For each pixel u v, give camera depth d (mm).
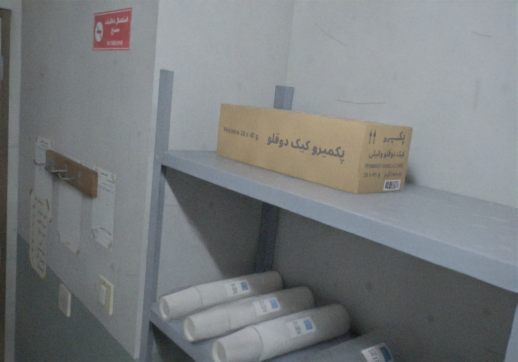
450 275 964
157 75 1074
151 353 1208
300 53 1269
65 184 1544
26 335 1977
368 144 799
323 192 791
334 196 767
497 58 880
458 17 934
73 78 1462
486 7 892
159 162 1079
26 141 1887
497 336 896
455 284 957
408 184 986
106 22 1256
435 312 992
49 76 1640
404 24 1027
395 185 875
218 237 1283
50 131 1650
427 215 700
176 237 1198
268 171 953
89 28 1351
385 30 1064
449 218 696
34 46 1763
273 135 958
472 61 916
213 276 1301
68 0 1473
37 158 1774
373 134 802
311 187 826
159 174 1081
